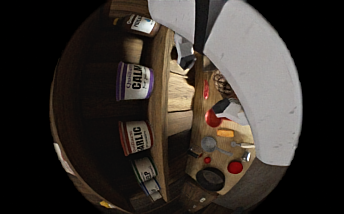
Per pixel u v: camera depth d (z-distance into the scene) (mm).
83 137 126
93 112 188
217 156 441
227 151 352
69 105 61
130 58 258
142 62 301
